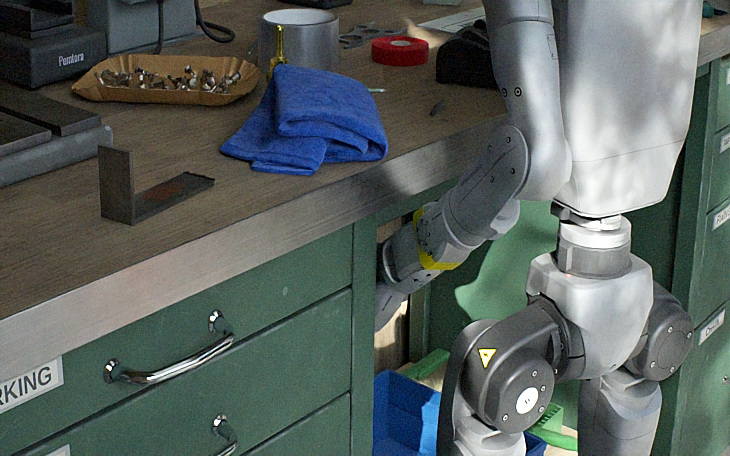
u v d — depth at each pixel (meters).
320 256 1.215
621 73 1.218
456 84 1.490
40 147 1.155
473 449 1.366
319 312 1.232
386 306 1.325
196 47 1.645
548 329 1.328
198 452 1.128
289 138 1.203
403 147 1.258
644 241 2.134
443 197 1.225
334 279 1.241
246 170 1.183
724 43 1.887
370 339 1.315
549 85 1.130
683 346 1.443
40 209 1.078
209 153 1.229
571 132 1.223
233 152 1.214
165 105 1.386
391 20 1.819
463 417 1.388
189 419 1.108
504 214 1.178
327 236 1.217
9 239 1.012
